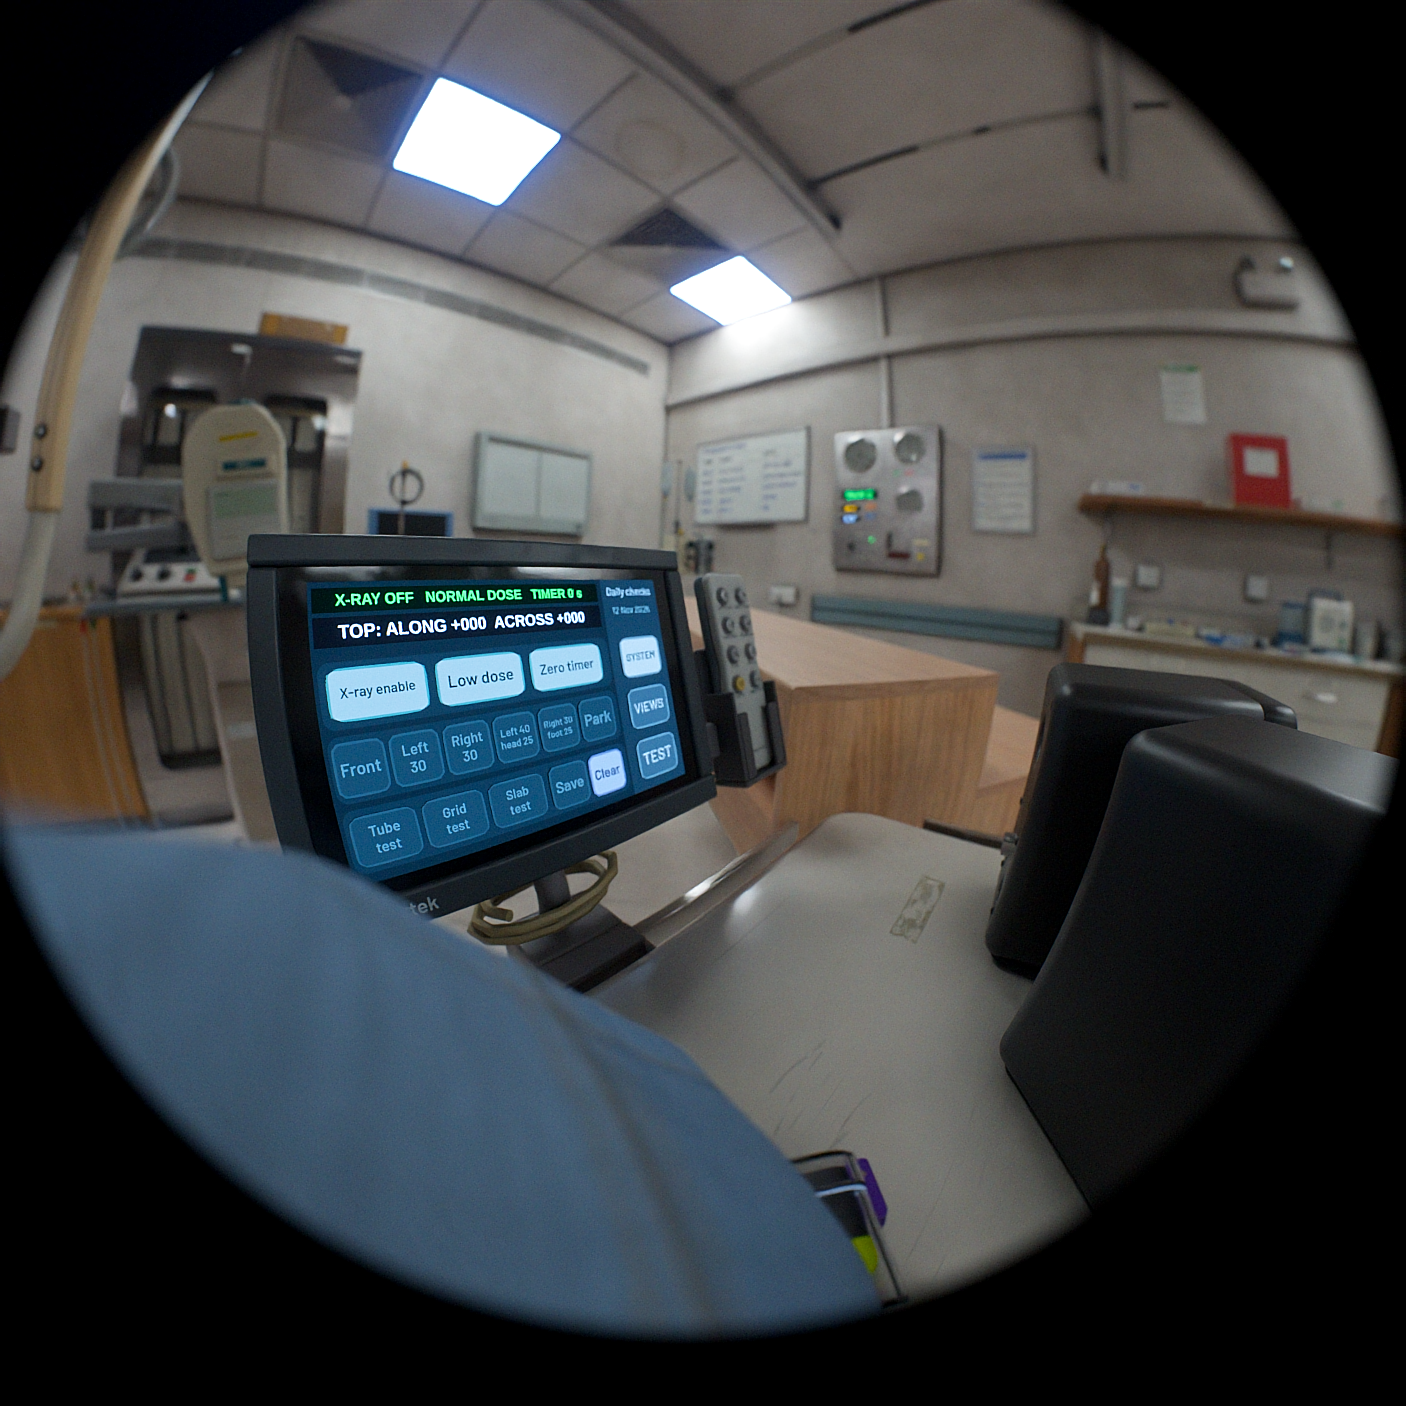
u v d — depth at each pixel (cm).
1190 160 57.5
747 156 127.3
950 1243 5.1
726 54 84.3
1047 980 11.5
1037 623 178.8
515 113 106.4
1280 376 81.0
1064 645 171.6
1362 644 58.9
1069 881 16.5
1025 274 158.4
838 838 35.0
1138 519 143.2
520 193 155.6
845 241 187.4
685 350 321.9
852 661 57.0
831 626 258.2
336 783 16.8
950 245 171.1
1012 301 166.8
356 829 17.0
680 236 196.4
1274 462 84.7
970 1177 7.5
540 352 253.3
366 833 17.2
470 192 148.5
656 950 22.9
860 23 65.0
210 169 76.4
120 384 92.0
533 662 25.9
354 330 171.1
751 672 40.7
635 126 120.4
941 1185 7.5
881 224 168.3
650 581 34.3
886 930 23.6
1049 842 17.4
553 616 27.6
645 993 19.3
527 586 26.6
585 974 21.5
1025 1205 5.5
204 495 52.3
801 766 44.6
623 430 310.6
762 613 123.6
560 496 271.4
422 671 21.1
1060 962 11.2
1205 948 5.9
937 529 208.4
